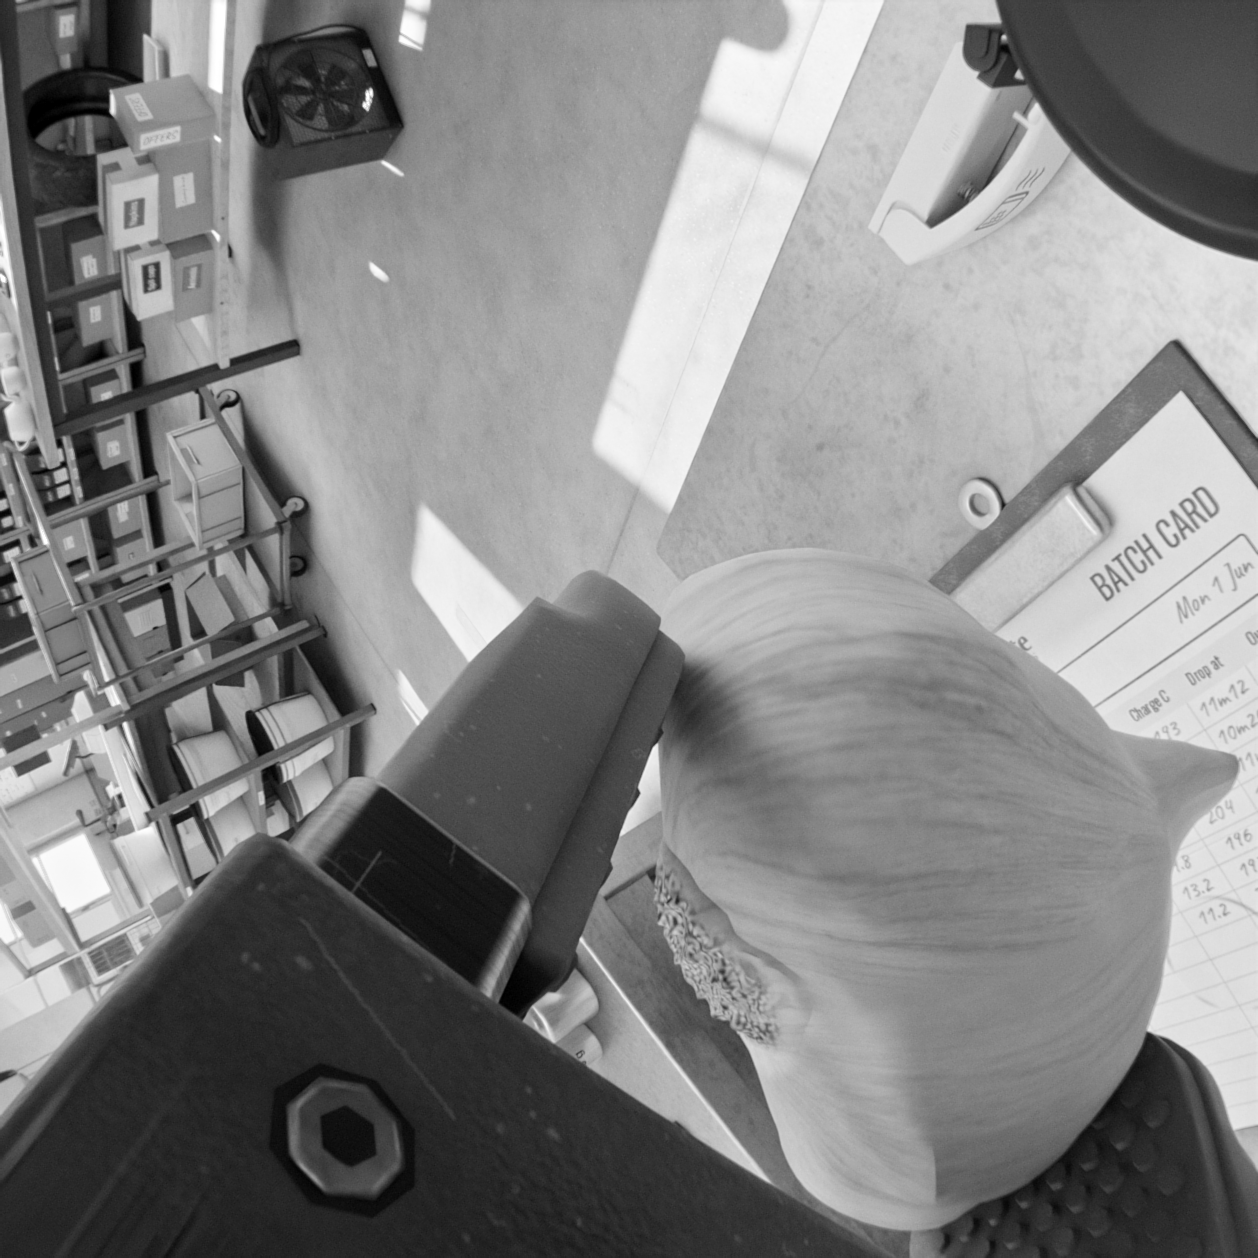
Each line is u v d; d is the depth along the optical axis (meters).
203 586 4.267
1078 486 0.361
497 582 2.716
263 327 3.450
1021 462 0.390
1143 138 0.148
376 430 2.976
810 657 0.079
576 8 1.653
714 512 0.552
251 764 3.664
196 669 3.847
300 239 2.933
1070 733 0.085
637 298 1.848
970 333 0.385
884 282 0.407
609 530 2.210
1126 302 0.327
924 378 0.411
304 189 2.789
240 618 4.279
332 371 3.085
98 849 5.279
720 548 0.559
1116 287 0.327
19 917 4.238
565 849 0.055
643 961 0.823
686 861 0.092
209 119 2.394
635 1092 0.871
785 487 0.502
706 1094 0.768
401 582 3.251
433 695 3.399
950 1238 0.096
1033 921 0.077
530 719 0.060
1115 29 0.143
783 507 0.509
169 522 6.035
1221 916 0.377
